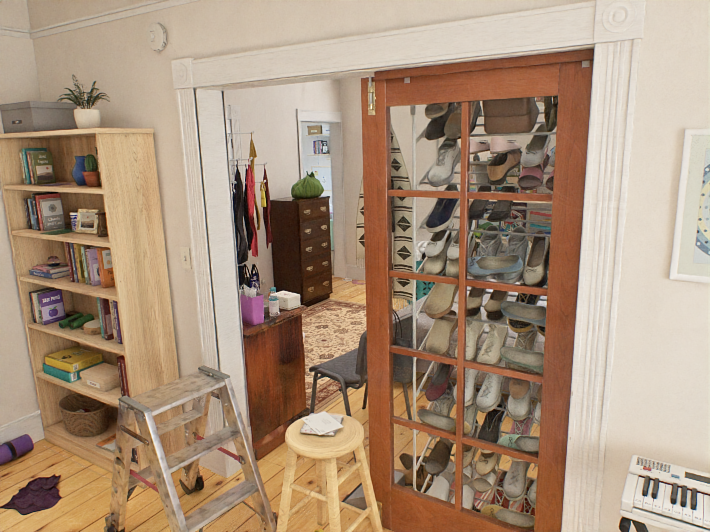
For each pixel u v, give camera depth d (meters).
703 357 1.659
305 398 3.542
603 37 1.605
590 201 1.722
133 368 2.805
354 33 2.068
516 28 1.737
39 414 3.437
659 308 1.696
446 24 1.851
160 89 2.702
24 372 3.355
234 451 3.038
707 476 1.604
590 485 1.915
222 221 2.789
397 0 1.950
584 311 1.805
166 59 2.637
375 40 2.008
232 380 2.968
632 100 1.602
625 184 1.657
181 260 2.873
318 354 4.727
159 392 2.364
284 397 3.355
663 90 1.574
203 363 2.924
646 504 1.506
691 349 1.672
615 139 1.649
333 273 7.569
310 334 5.225
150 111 2.774
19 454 3.243
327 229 6.186
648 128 1.614
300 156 6.306
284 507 2.287
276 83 2.431
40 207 3.086
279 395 3.312
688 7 1.504
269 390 3.228
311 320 5.636
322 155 8.988
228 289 2.873
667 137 1.593
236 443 2.495
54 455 3.285
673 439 1.752
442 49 1.880
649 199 1.650
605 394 1.817
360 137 6.830
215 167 2.714
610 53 1.610
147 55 2.702
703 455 1.714
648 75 1.587
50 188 2.836
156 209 2.825
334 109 6.799
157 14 2.607
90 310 3.405
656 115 1.596
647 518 1.499
